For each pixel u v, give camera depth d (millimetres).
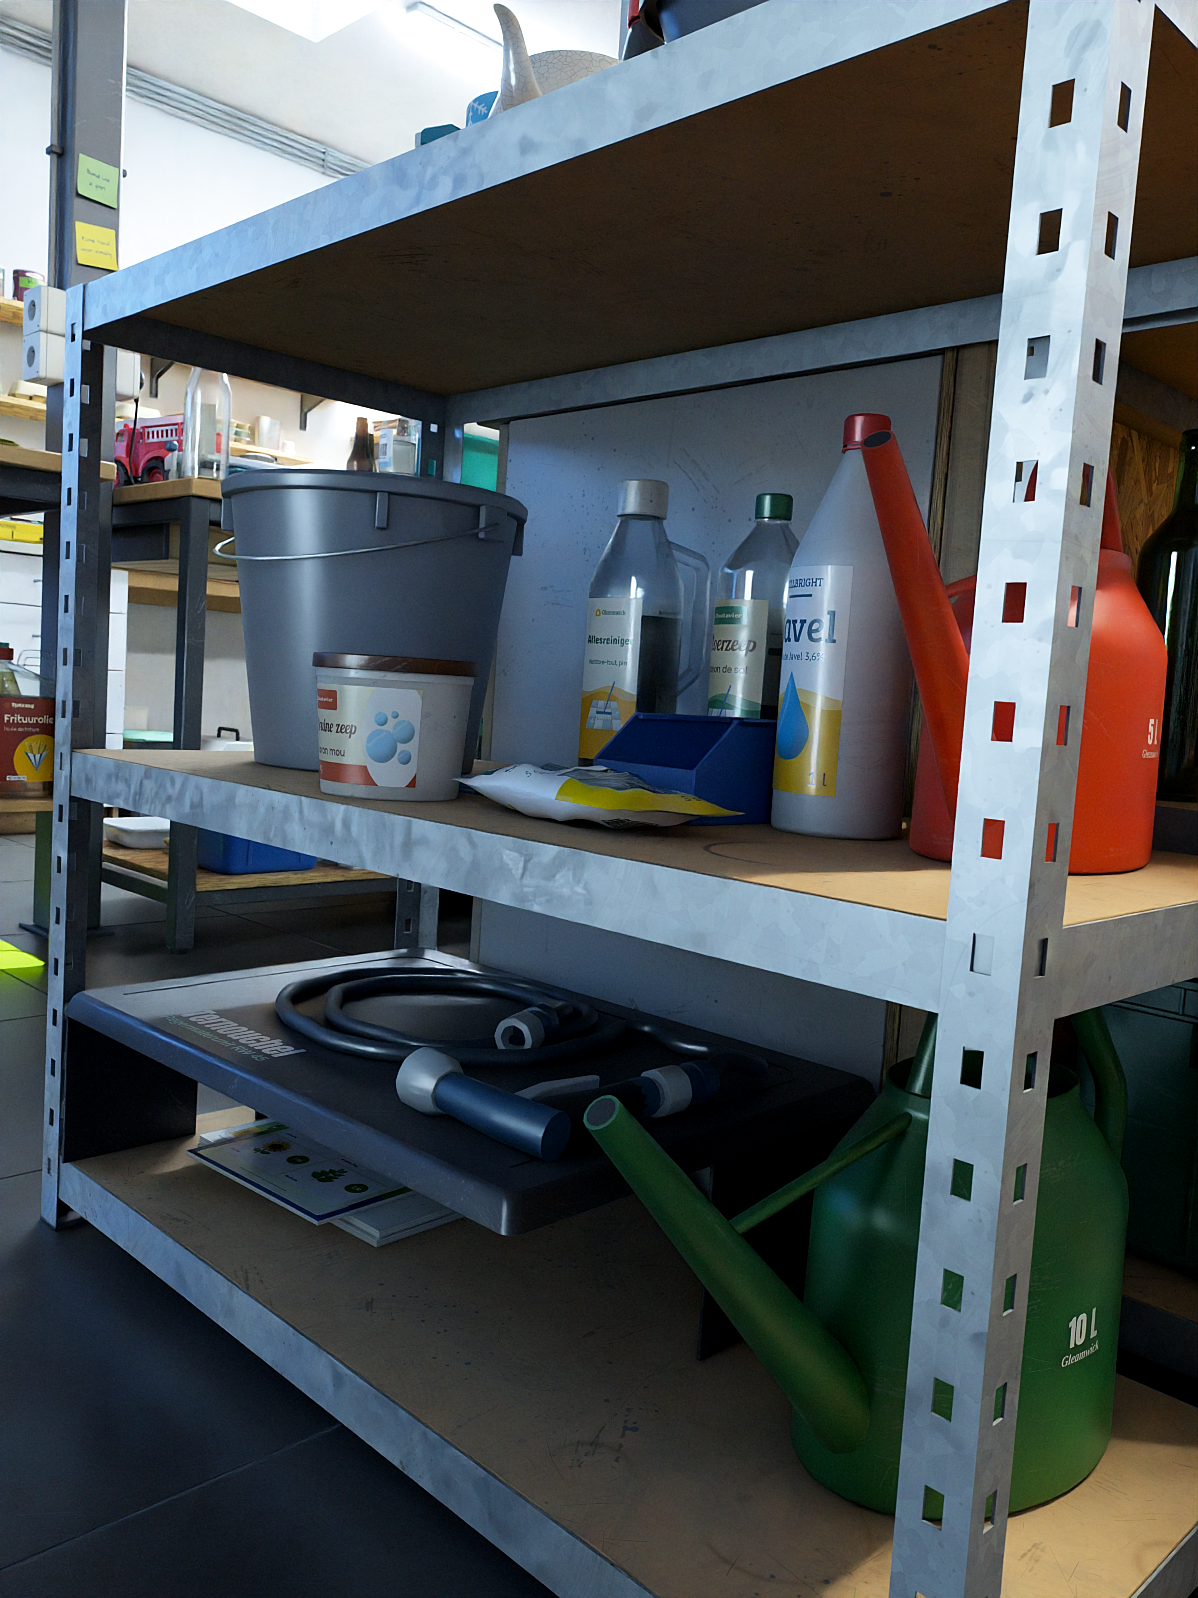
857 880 671
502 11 801
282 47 4250
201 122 4644
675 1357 943
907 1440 579
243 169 4797
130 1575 791
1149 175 782
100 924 2691
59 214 2457
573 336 1219
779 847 798
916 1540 577
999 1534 580
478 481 2862
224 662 4952
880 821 872
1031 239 529
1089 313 518
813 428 1176
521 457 1461
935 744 722
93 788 1182
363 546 1108
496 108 867
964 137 745
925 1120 798
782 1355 731
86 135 2428
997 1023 545
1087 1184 809
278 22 4103
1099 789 751
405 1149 865
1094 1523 783
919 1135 793
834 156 782
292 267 1066
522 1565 771
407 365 1375
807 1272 832
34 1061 1765
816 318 1113
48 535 2520
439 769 948
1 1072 1711
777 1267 1001
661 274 1022
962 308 1040
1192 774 1489
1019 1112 550
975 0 548
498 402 1448
